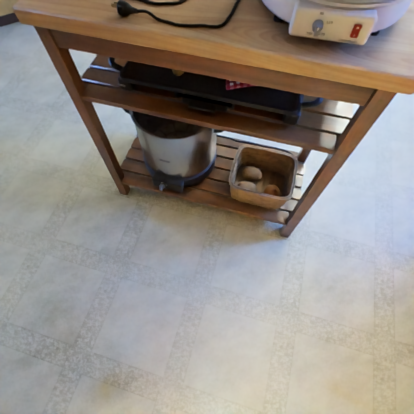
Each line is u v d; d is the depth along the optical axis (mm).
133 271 1258
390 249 1295
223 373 1075
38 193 1447
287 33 598
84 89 891
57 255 1295
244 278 1239
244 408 1024
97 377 1072
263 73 636
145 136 1044
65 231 1349
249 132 806
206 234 1336
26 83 1827
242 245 1309
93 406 1031
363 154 1544
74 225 1363
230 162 1367
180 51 626
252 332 1140
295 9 529
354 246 1303
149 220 1372
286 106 769
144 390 1052
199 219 1372
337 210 1388
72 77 824
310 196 984
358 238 1320
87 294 1214
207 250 1300
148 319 1165
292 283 1228
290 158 1229
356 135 703
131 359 1099
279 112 760
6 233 1347
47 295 1213
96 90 888
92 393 1049
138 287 1225
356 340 1123
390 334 1132
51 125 1659
